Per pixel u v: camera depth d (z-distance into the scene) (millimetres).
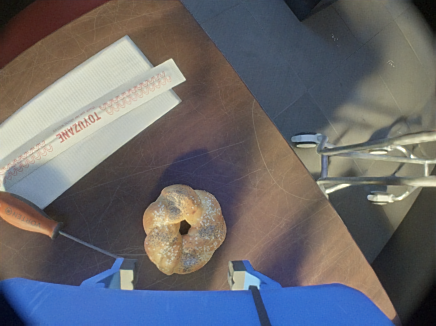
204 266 244
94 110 223
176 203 217
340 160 1202
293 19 1205
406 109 1395
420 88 1470
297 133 1082
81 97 225
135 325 82
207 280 244
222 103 265
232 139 264
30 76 213
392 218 1282
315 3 1065
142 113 240
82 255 214
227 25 1095
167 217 212
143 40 247
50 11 472
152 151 240
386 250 1211
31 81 213
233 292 110
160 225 212
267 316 87
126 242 226
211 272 246
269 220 268
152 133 242
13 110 206
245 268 149
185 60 257
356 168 1228
